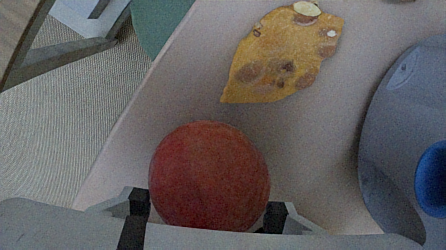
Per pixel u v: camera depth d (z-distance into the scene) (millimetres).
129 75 1009
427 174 107
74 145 1077
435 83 141
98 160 192
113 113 1050
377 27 175
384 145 154
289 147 199
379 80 188
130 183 198
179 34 168
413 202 128
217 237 114
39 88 986
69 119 1040
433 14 173
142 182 198
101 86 1012
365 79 187
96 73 994
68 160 1096
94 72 992
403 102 144
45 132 1047
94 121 1053
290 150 200
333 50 169
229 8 165
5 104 989
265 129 193
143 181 198
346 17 171
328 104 191
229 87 175
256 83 173
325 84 186
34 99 998
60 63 510
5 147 1049
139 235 103
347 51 179
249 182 139
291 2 166
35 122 1029
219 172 133
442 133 113
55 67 495
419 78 155
